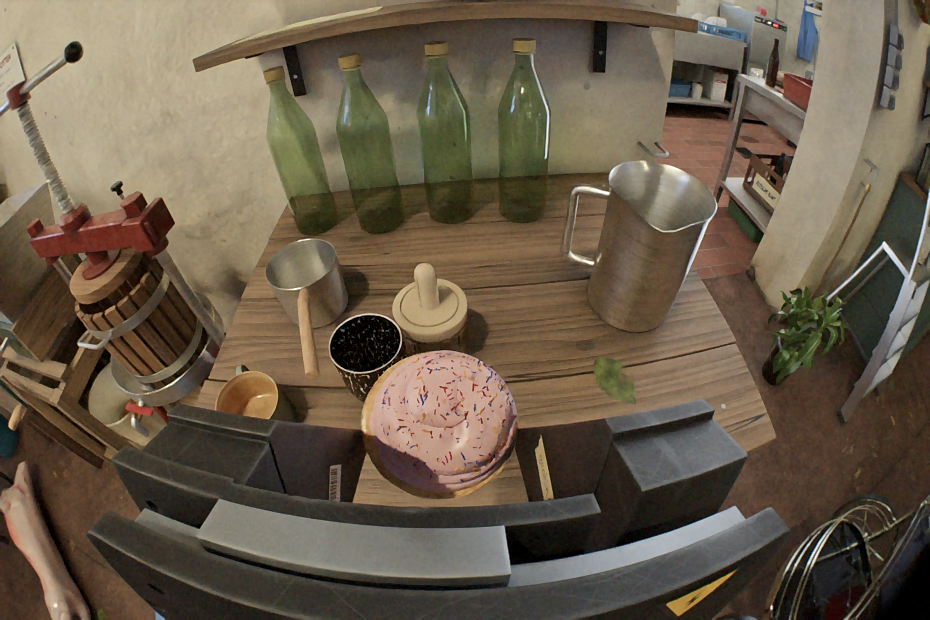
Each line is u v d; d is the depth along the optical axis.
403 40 0.598
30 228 0.470
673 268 0.347
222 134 0.711
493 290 0.516
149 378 0.596
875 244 0.781
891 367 0.567
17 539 0.426
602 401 0.361
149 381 0.601
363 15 0.405
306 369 0.323
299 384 0.427
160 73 0.610
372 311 0.511
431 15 0.404
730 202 1.733
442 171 0.771
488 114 0.685
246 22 0.564
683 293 0.456
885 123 0.492
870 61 0.436
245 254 0.930
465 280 0.538
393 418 0.119
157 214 0.476
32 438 0.987
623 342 0.416
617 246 0.379
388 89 0.659
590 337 0.431
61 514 0.730
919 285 0.390
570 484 0.073
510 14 0.398
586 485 0.063
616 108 0.656
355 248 0.625
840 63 0.593
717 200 1.791
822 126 0.786
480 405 0.119
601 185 0.695
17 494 0.605
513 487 0.305
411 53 0.614
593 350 0.416
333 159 0.756
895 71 0.334
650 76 0.609
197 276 0.996
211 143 0.724
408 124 0.705
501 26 0.573
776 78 1.152
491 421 0.116
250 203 0.826
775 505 0.598
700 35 2.350
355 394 0.360
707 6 2.597
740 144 2.475
